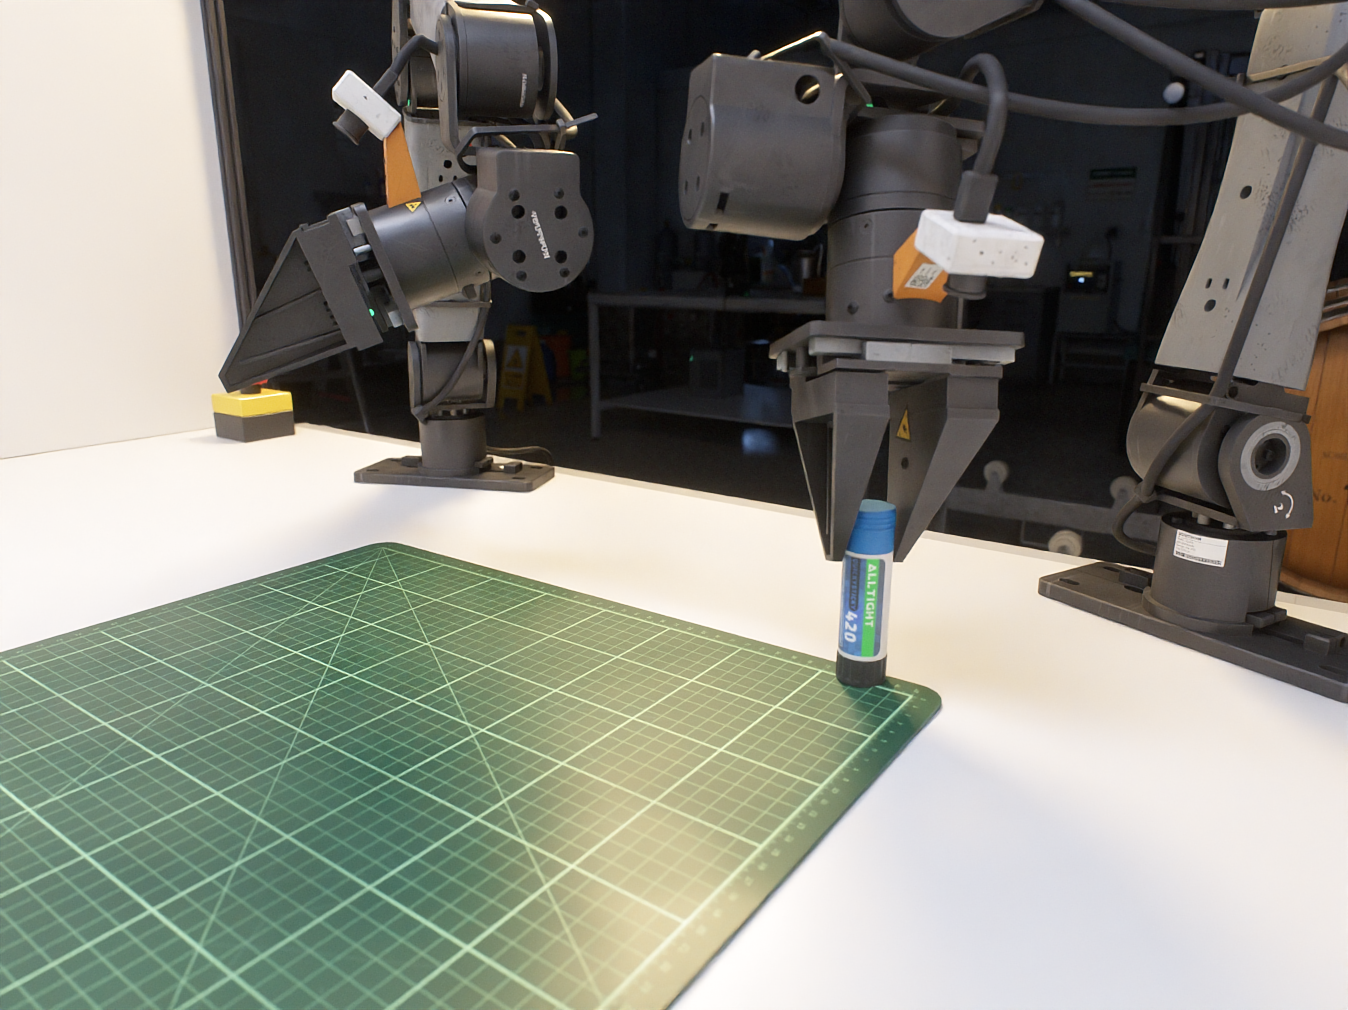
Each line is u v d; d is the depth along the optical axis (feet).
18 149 3.230
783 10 42.141
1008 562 2.202
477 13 1.679
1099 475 15.160
